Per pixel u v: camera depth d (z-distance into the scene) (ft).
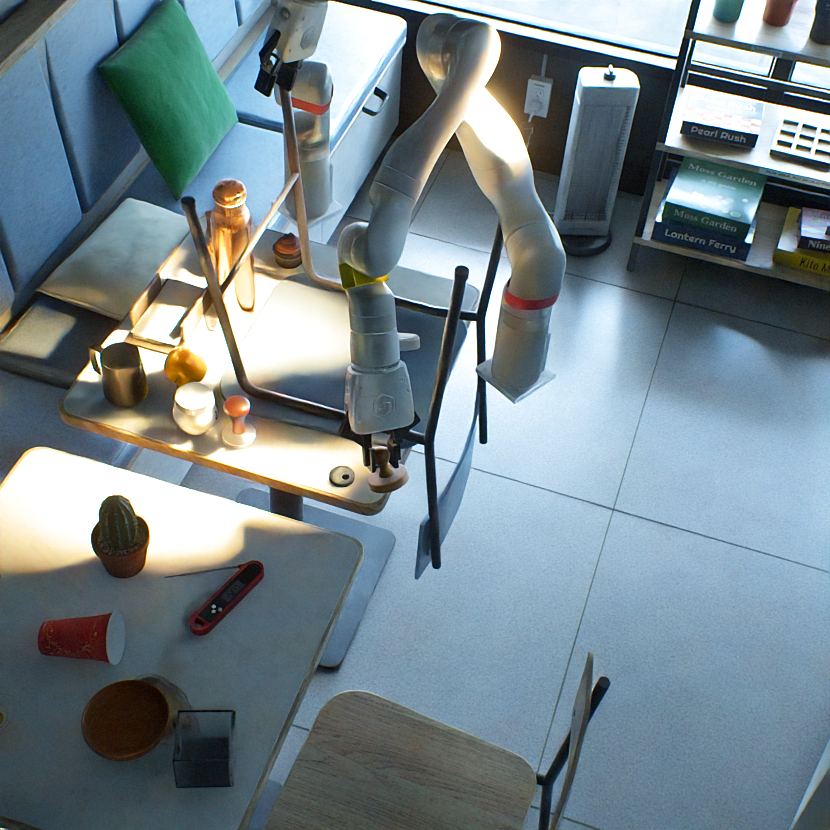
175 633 6.450
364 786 6.975
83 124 9.600
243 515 6.976
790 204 12.668
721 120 11.217
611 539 10.094
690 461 10.700
